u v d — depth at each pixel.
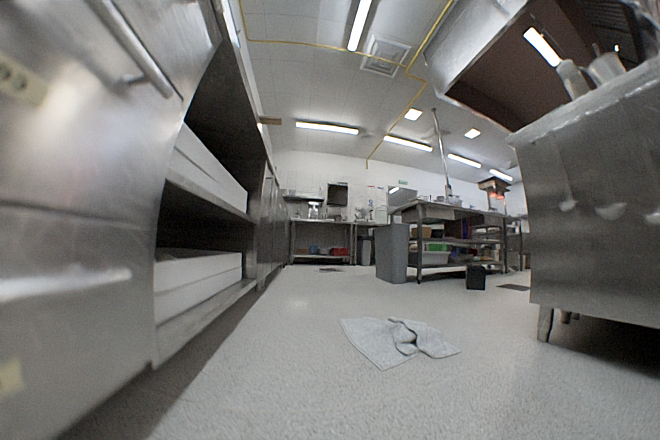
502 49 0.984
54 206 0.067
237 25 1.117
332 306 1.015
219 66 0.337
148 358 0.165
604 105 0.169
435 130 2.911
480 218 1.950
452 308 0.887
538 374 0.254
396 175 4.567
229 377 0.343
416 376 0.377
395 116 2.742
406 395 0.313
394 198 7.279
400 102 2.389
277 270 2.387
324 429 0.233
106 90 0.090
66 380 0.055
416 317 0.810
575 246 0.314
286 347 0.535
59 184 0.069
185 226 0.815
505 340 0.456
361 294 1.309
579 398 0.138
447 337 0.568
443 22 1.054
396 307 0.987
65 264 0.077
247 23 1.185
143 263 0.183
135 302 0.162
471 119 2.401
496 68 1.214
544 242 0.421
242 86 0.420
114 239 0.135
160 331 0.236
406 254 1.736
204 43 0.214
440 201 4.492
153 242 0.204
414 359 0.459
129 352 0.136
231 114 0.541
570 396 0.154
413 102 2.339
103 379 0.091
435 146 3.481
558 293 0.351
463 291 1.245
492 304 0.854
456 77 1.100
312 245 3.780
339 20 1.226
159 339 0.213
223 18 0.216
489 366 0.350
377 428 0.232
